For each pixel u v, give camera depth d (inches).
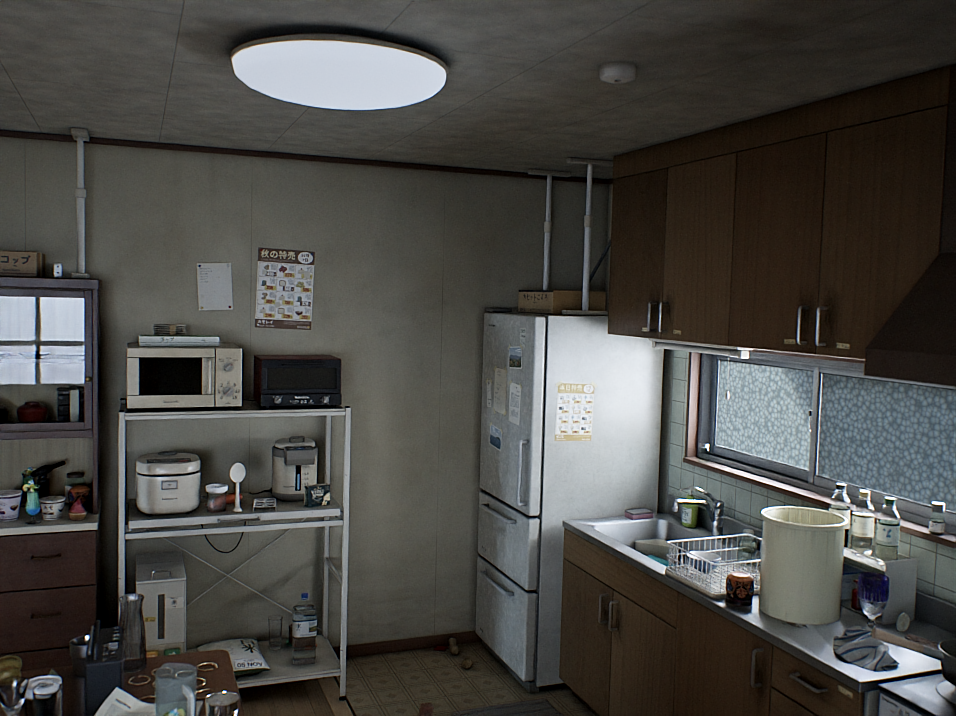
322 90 91.55
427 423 176.06
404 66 87.94
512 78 102.21
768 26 80.49
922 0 72.59
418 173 171.82
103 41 91.40
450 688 161.19
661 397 164.77
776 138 116.08
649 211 144.62
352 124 132.80
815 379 133.15
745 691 110.57
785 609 109.89
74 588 138.88
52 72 105.36
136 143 152.98
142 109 125.86
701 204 131.38
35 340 149.82
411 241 172.29
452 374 177.19
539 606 158.88
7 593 135.57
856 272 103.20
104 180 152.34
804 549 108.54
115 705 89.42
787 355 135.24
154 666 101.22
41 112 130.08
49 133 147.98
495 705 154.06
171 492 143.13
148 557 155.10
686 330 134.89
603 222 186.71
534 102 114.46
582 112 119.79
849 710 94.52
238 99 117.51
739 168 123.16
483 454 177.00
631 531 157.50
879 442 122.44
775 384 144.30
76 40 91.30
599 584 145.19
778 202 115.70
